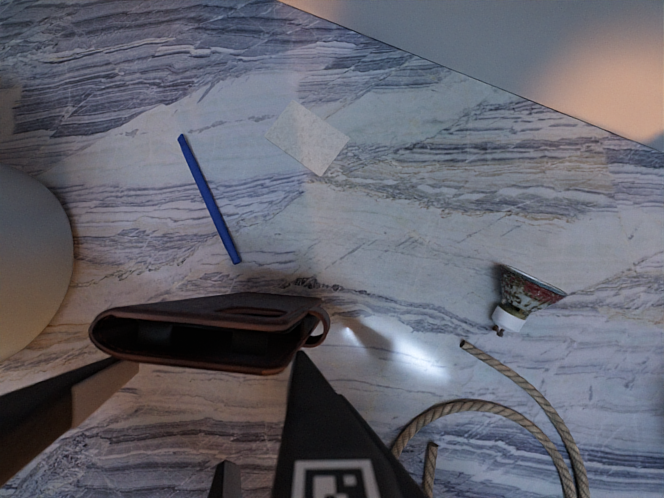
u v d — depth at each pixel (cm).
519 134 27.5
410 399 25.3
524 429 24.4
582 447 23.9
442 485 24.3
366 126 28.7
